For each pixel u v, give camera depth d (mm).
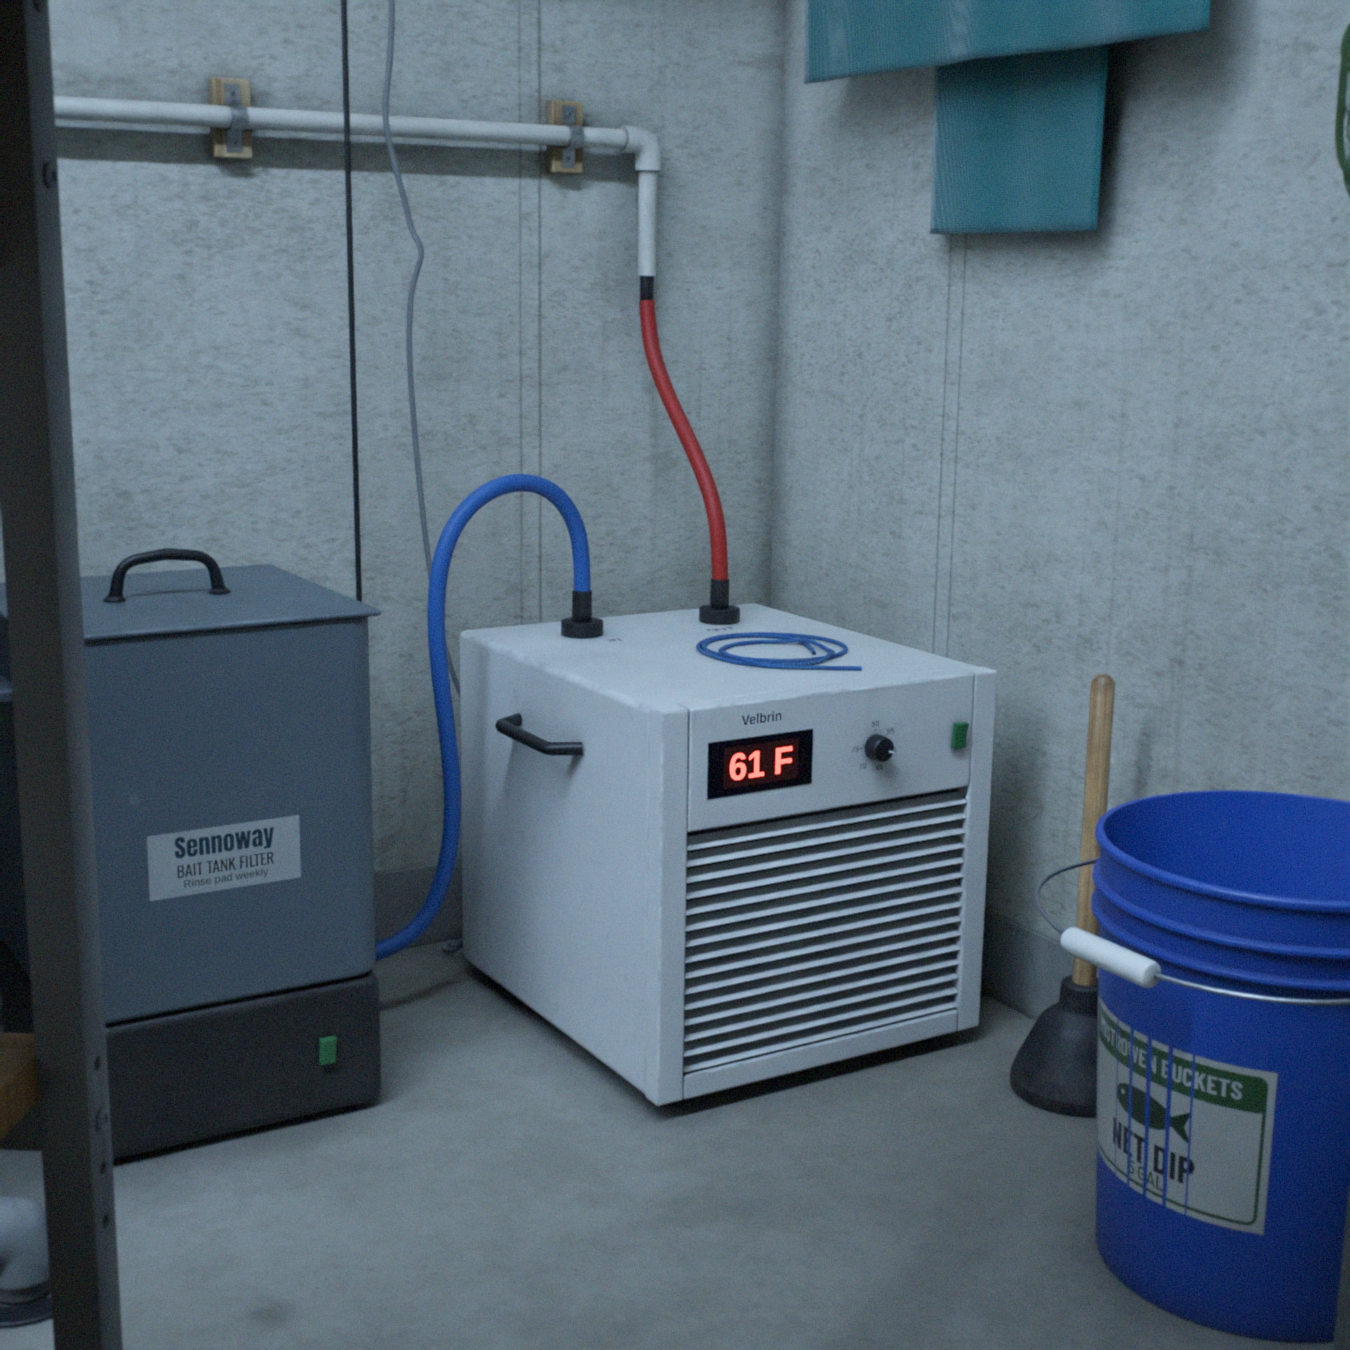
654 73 2194
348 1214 1606
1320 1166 1391
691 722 1712
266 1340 1416
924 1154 1731
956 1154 1731
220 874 1676
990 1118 1807
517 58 2102
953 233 1983
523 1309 1463
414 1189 1651
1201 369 1754
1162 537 1817
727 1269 1526
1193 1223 1438
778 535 2393
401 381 2103
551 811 1909
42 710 750
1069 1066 1817
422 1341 1417
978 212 1945
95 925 787
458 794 1983
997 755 2063
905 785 1860
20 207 708
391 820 2199
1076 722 1948
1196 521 1778
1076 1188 1670
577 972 1894
